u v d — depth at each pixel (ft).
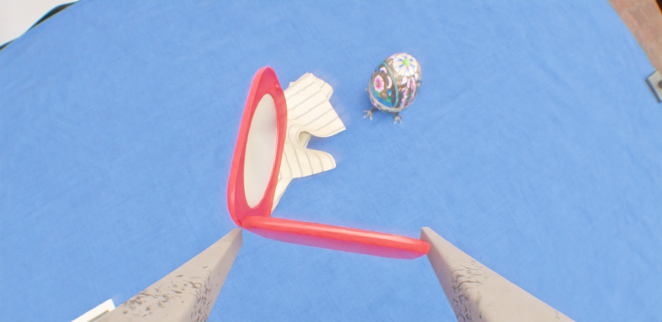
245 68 1.658
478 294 0.344
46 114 1.524
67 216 1.414
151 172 1.495
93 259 1.380
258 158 0.584
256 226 0.459
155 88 1.598
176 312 0.318
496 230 1.546
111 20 1.680
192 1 1.739
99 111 1.548
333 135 1.604
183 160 1.520
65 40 1.633
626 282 1.526
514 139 1.672
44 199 1.423
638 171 1.693
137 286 1.369
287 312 1.392
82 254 1.380
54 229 1.395
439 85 1.715
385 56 1.734
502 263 1.509
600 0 2.009
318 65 1.692
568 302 1.482
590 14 1.958
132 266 1.388
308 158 1.534
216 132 1.565
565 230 1.571
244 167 0.524
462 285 0.370
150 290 0.355
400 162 1.594
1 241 1.353
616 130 1.746
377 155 1.595
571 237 1.565
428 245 0.454
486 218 1.557
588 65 1.843
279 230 0.449
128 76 1.604
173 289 0.359
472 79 1.740
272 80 0.610
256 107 0.541
